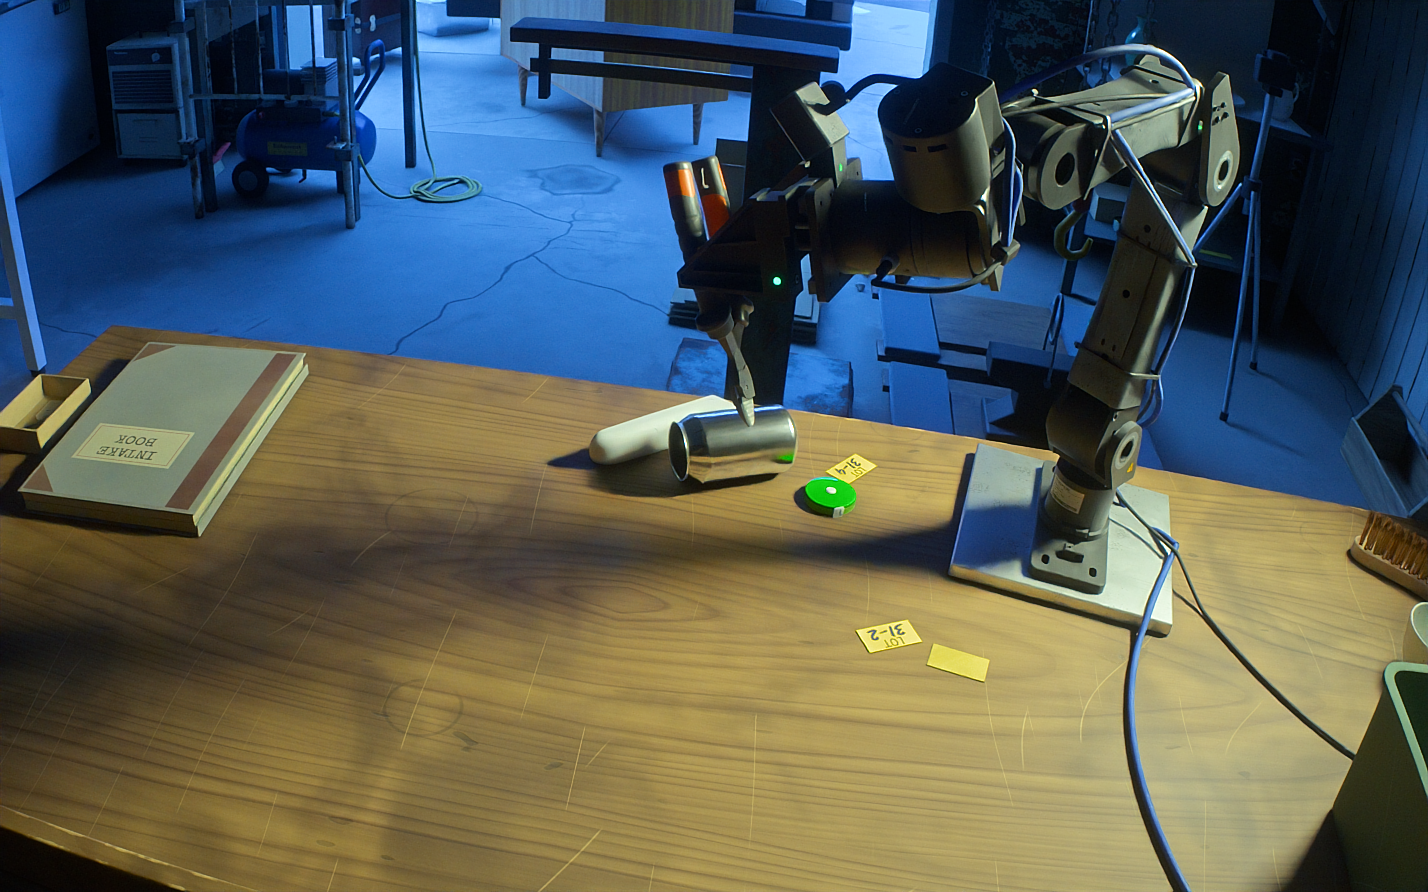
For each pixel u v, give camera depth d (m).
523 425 1.168
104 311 3.284
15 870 0.689
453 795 0.781
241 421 1.119
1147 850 0.726
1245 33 3.303
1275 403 3.011
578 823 0.763
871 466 1.119
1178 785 0.774
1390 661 0.873
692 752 0.817
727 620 0.934
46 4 3.911
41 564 0.969
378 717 0.839
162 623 0.913
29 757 0.784
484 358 3.042
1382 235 2.958
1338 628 0.915
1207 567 0.993
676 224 0.751
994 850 0.736
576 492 1.075
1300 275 3.665
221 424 1.114
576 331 3.175
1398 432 2.695
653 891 0.717
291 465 1.103
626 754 0.815
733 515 1.051
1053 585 0.950
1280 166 3.564
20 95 3.911
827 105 0.685
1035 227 4.012
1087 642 0.910
